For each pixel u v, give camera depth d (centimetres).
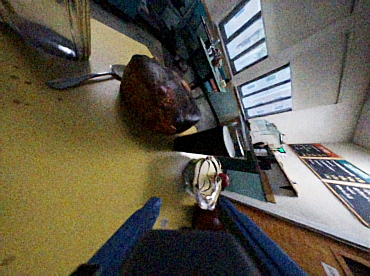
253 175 203.1
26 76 8.2
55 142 8.5
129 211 11.7
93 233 9.0
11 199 6.5
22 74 8.0
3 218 6.2
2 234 6.0
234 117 282.1
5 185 6.5
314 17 129.1
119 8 88.4
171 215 16.3
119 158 12.2
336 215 111.5
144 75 9.4
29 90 8.1
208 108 281.6
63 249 7.6
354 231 97.5
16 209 6.5
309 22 133.0
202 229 17.4
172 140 21.2
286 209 132.8
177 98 11.7
